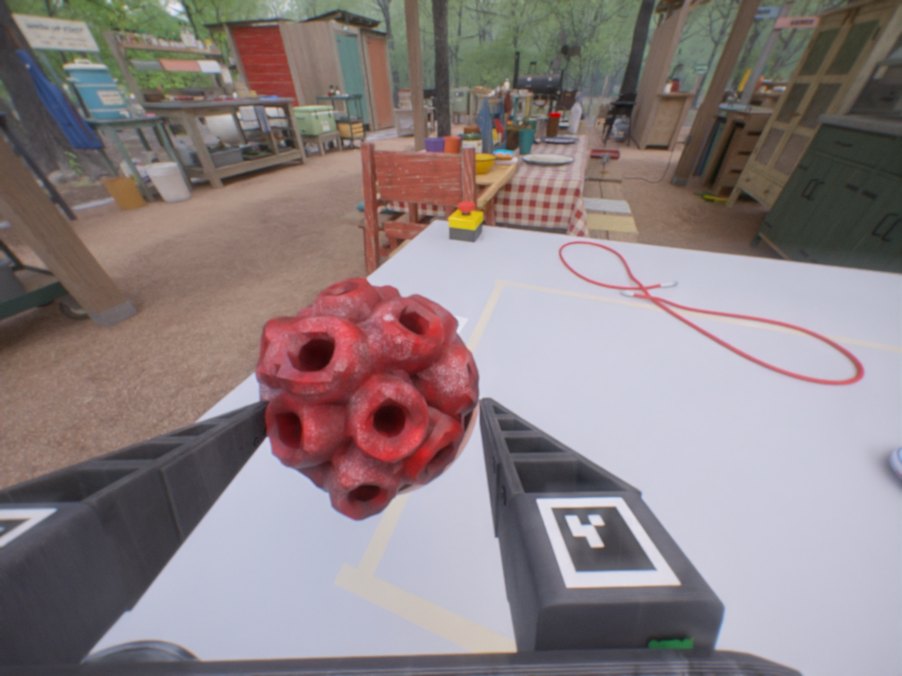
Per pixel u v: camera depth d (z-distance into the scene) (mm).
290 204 3621
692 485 307
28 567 57
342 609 236
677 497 298
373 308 125
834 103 2221
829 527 277
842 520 282
